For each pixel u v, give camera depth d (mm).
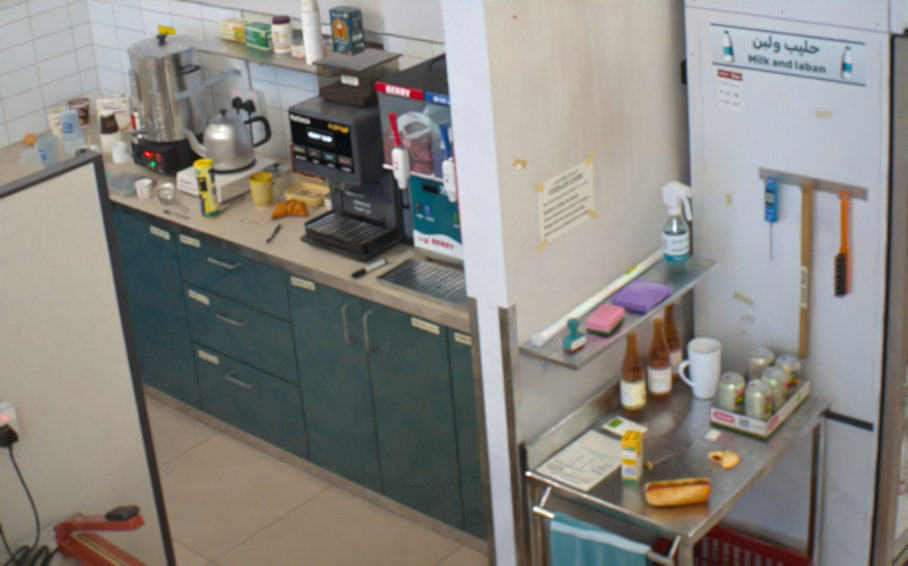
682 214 3720
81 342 3292
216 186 5061
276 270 4679
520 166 3185
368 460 4609
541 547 3382
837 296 3403
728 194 3564
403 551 4469
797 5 3280
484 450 3404
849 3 3179
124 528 2899
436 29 4699
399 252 4528
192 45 5323
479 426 3394
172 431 5340
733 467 3237
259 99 5409
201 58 5649
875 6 3133
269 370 4868
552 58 3222
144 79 5296
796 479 3632
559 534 3224
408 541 4518
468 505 4310
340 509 4736
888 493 3431
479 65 3081
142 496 3478
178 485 4976
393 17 4827
